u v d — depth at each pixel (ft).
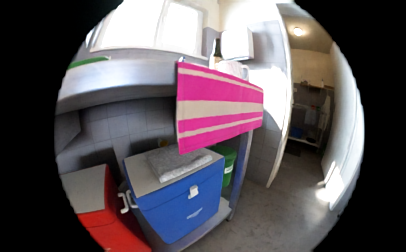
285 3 1.050
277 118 2.757
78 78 0.167
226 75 0.741
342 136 2.046
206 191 1.429
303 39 3.785
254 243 1.498
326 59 3.776
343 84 1.698
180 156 1.445
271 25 1.906
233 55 2.887
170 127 3.074
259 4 1.696
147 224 1.422
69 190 0.363
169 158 1.376
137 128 2.395
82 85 0.195
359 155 0.787
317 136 6.111
